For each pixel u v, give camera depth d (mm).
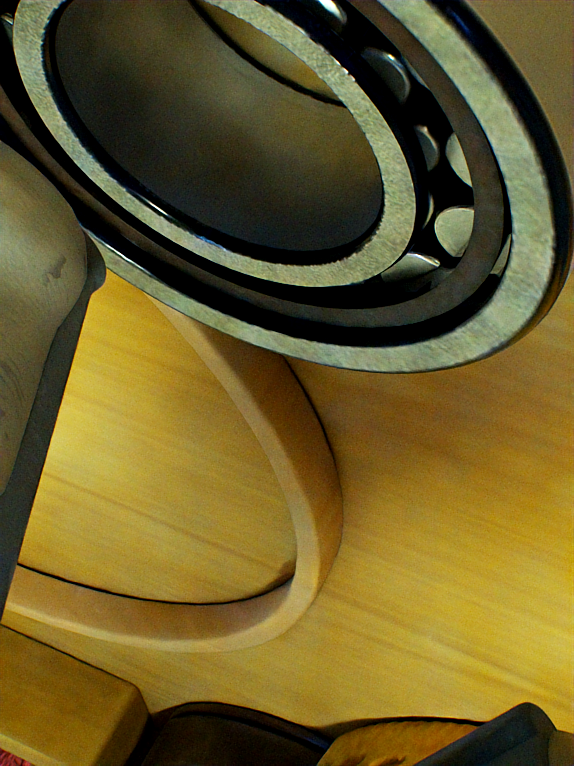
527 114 144
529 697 299
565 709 295
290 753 362
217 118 189
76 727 392
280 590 307
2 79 180
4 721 395
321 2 149
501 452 237
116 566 342
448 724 321
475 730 107
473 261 166
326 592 304
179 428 279
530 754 103
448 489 253
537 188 150
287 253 179
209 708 380
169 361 262
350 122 189
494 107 145
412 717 332
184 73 188
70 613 355
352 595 299
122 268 196
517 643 283
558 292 162
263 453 272
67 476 317
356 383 241
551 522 246
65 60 173
